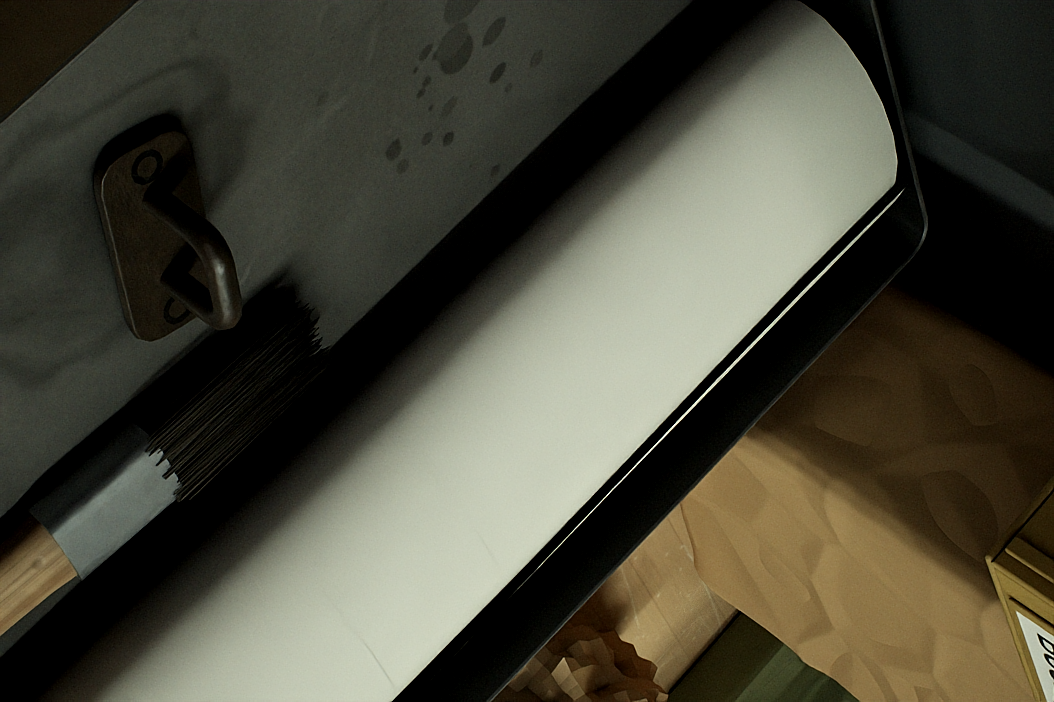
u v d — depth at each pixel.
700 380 0.715
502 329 0.661
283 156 0.618
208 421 0.623
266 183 0.618
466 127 0.663
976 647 0.732
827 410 0.766
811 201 0.706
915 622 0.756
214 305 0.580
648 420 0.699
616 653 0.799
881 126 0.712
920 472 0.743
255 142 0.608
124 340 0.609
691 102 0.689
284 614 0.636
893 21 0.731
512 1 0.651
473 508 0.659
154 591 0.641
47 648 0.645
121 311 0.604
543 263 0.669
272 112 0.607
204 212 0.599
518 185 0.691
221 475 0.661
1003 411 0.752
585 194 0.679
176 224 0.574
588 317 0.668
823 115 0.697
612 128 0.710
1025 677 0.721
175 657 0.627
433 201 0.668
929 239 0.845
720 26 0.723
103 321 0.601
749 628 0.906
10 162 0.555
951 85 0.736
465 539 0.660
